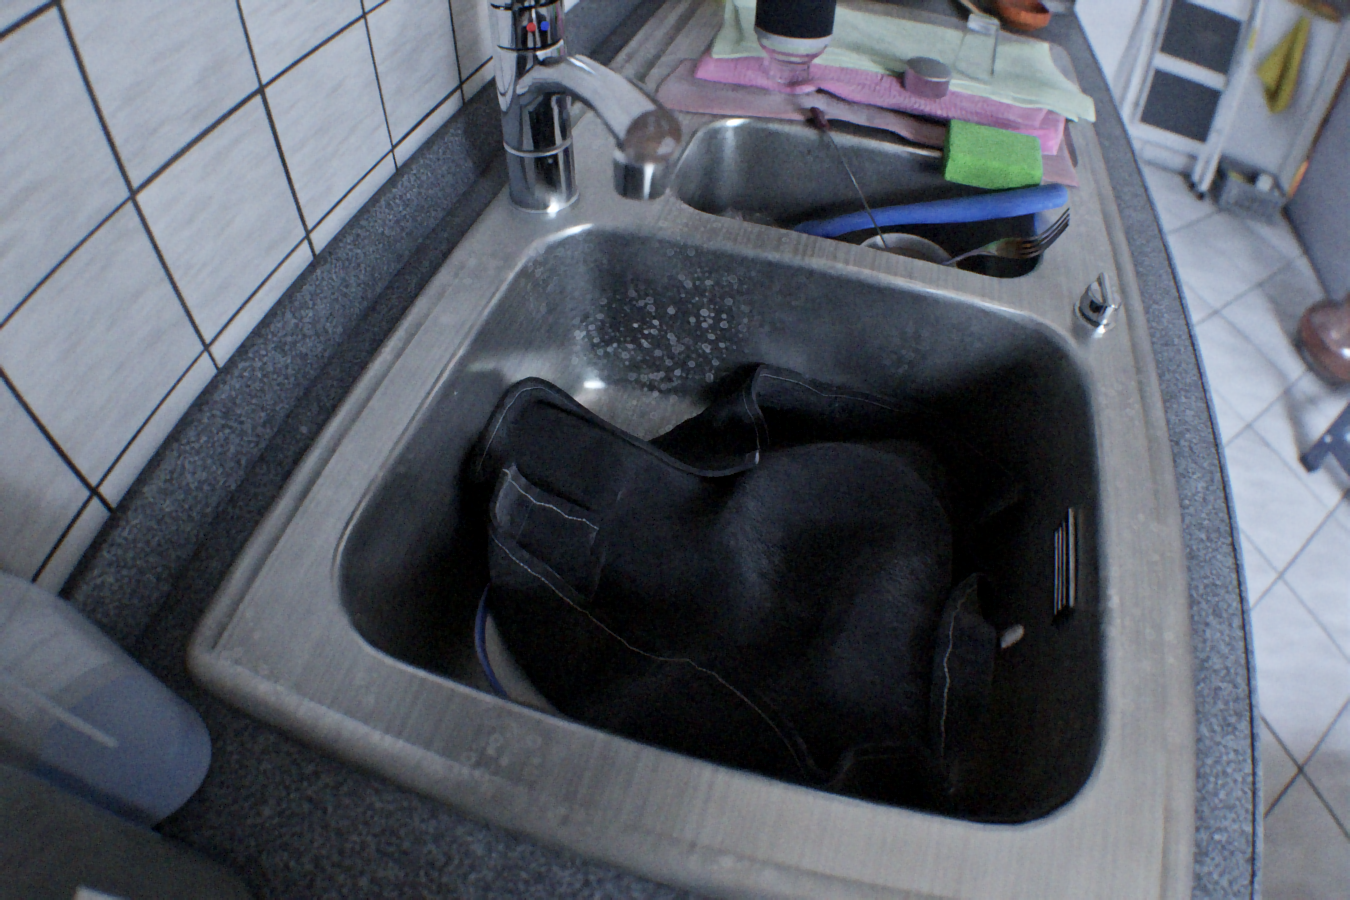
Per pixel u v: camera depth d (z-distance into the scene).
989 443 0.566
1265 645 1.186
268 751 0.302
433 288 0.492
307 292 0.440
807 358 0.575
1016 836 0.277
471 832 0.286
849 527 0.495
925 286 0.503
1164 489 0.390
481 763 0.302
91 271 0.288
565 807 0.291
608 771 0.302
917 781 0.366
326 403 0.436
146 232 0.317
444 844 0.282
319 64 0.404
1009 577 0.500
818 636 0.421
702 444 0.604
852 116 0.656
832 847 0.280
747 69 0.709
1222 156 2.193
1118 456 0.409
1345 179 1.809
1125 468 0.404
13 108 0.222
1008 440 0.548
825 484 0.512
